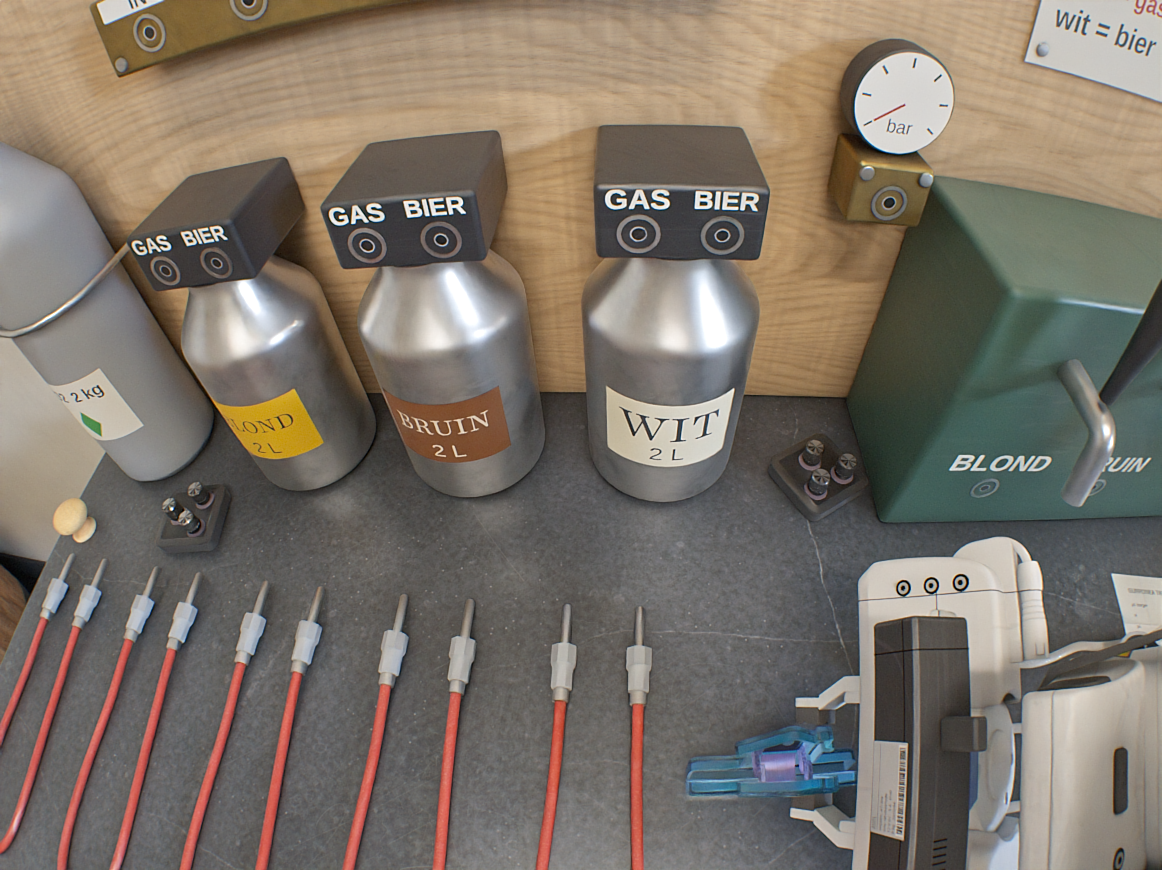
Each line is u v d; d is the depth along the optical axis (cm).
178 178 36.2
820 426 47.6
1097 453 24.3
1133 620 33.0
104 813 30.5
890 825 17.0
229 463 50.0
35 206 29.8
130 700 36.0
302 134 34.0
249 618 38.4
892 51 24.4
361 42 29.2
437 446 40.4
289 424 40.8
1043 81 25.6
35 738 33.6
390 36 29.0
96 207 37.8
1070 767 12.1
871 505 42.3
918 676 18.0
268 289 35.9
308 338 38.4
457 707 34.7
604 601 39.6
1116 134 26.5
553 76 30.7
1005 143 29.3
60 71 28.5
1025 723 13.9
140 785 31.7
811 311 42.4
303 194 37.6
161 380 44.5
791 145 32.5
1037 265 25.4
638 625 37.1
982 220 28.2
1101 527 38.4
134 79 29.9
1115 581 35.2
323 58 29.9
